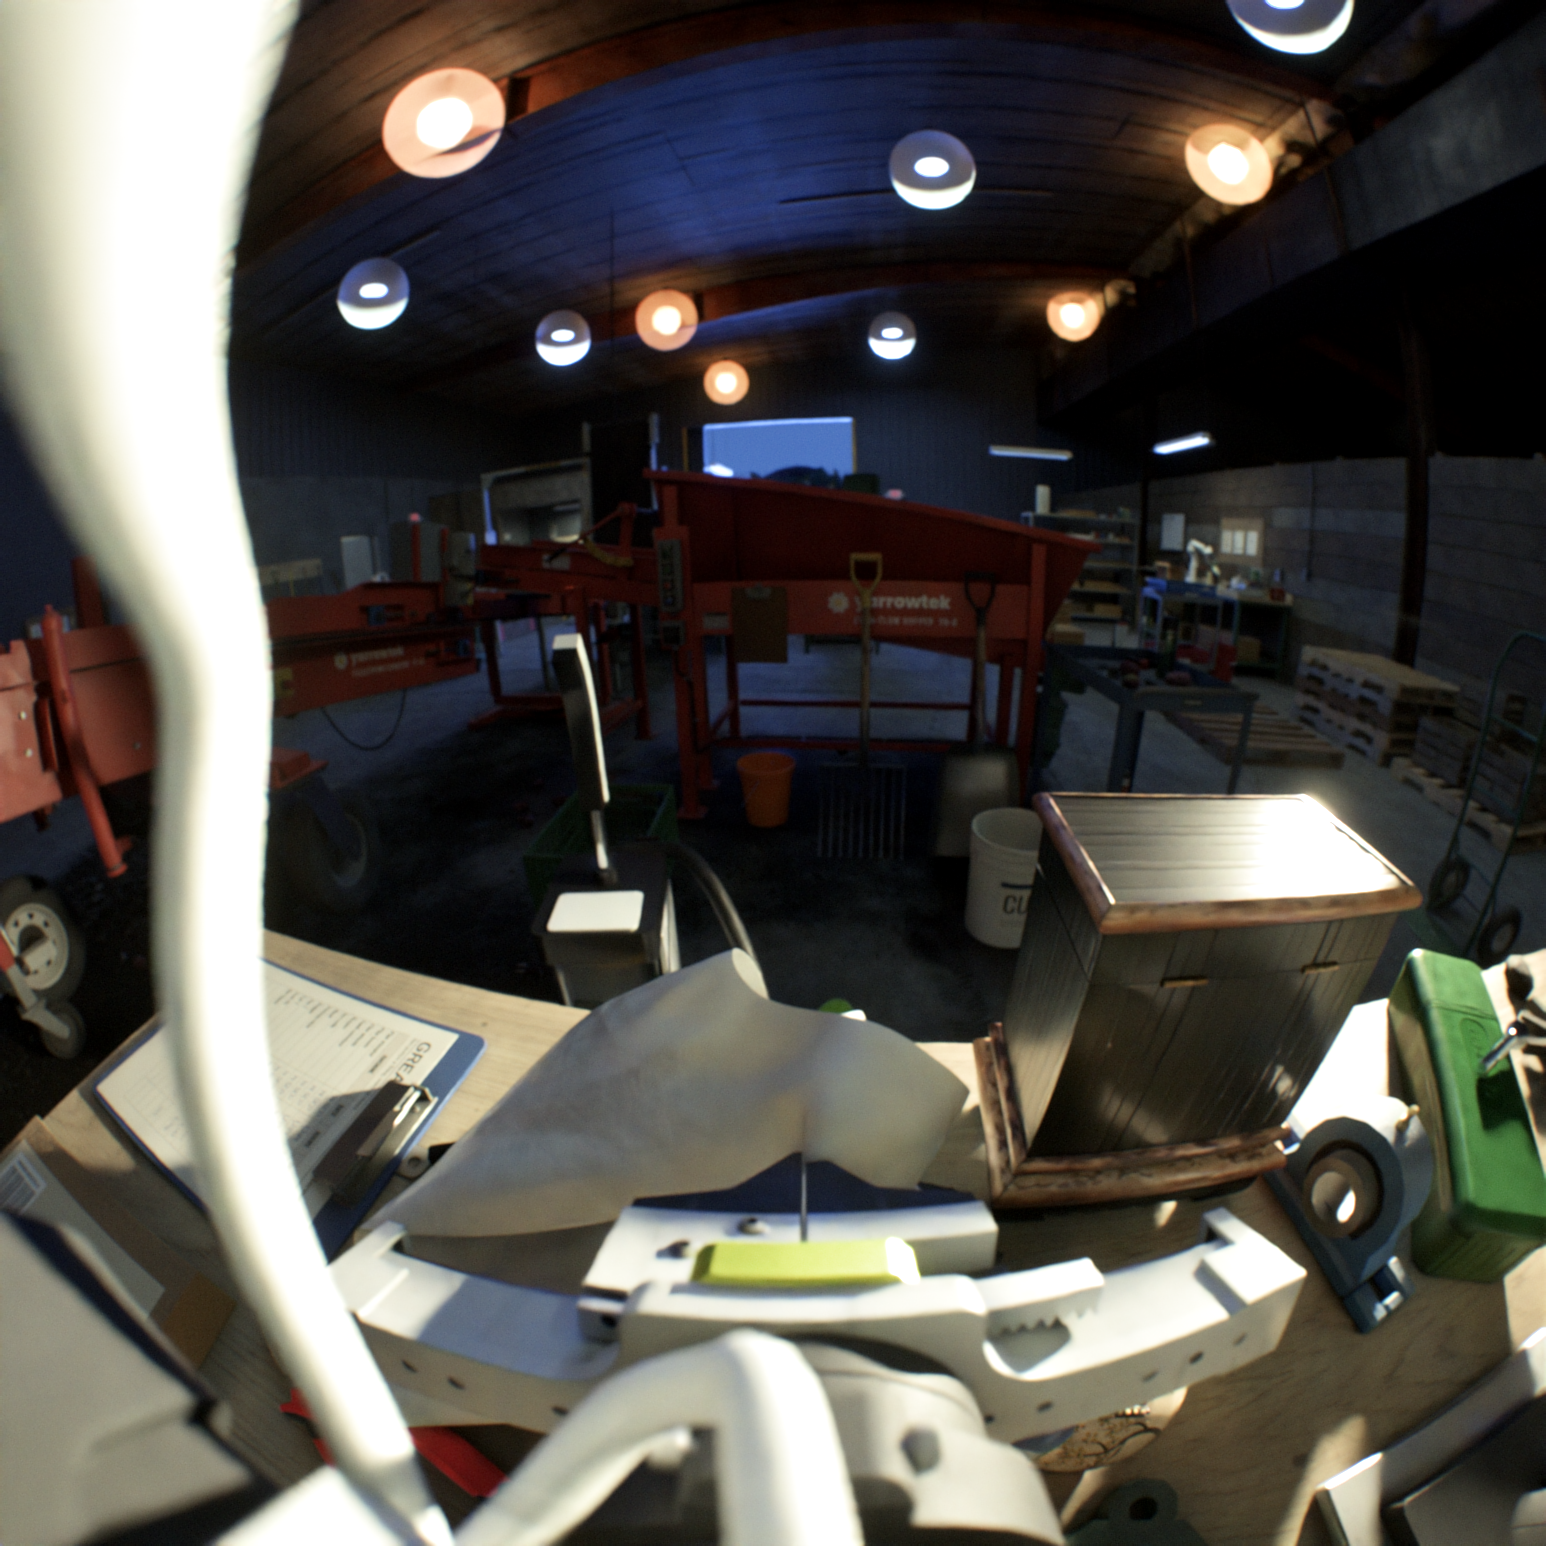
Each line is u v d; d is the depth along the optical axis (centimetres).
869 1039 18.0
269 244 355.6
